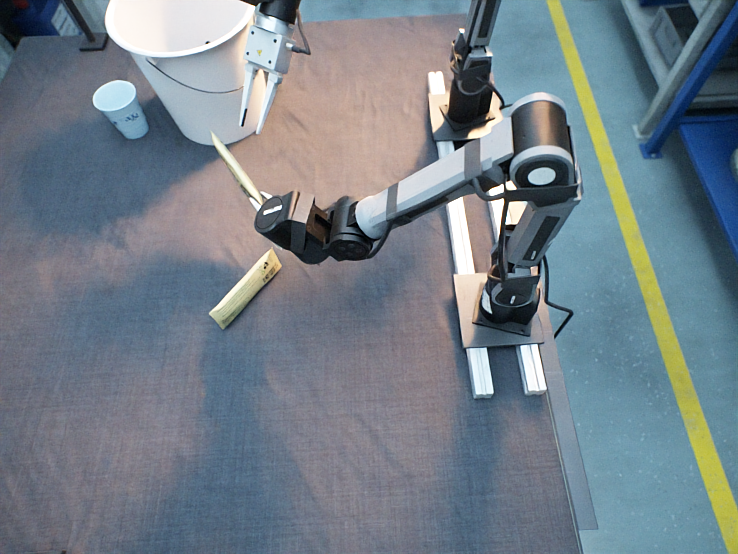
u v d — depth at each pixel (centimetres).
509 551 72.5
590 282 186.8
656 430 160.8
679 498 151.3
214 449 80.3
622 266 189.8
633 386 167.8
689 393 166.2
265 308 92.1
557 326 178.8
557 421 81.4
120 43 88.7
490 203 100.7
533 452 78.9
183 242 99.4
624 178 209.8
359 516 75.2
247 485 77.6
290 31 80.4
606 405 165.0
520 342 84.0
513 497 75.9
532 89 236.3
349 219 65.6
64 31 218.8
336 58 124.5
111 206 104.1
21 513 76.6
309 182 105.9
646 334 176.5
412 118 114.0
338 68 122.7
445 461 78.6
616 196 205.4
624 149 217.3
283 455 79.6
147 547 73.9
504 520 74.4
